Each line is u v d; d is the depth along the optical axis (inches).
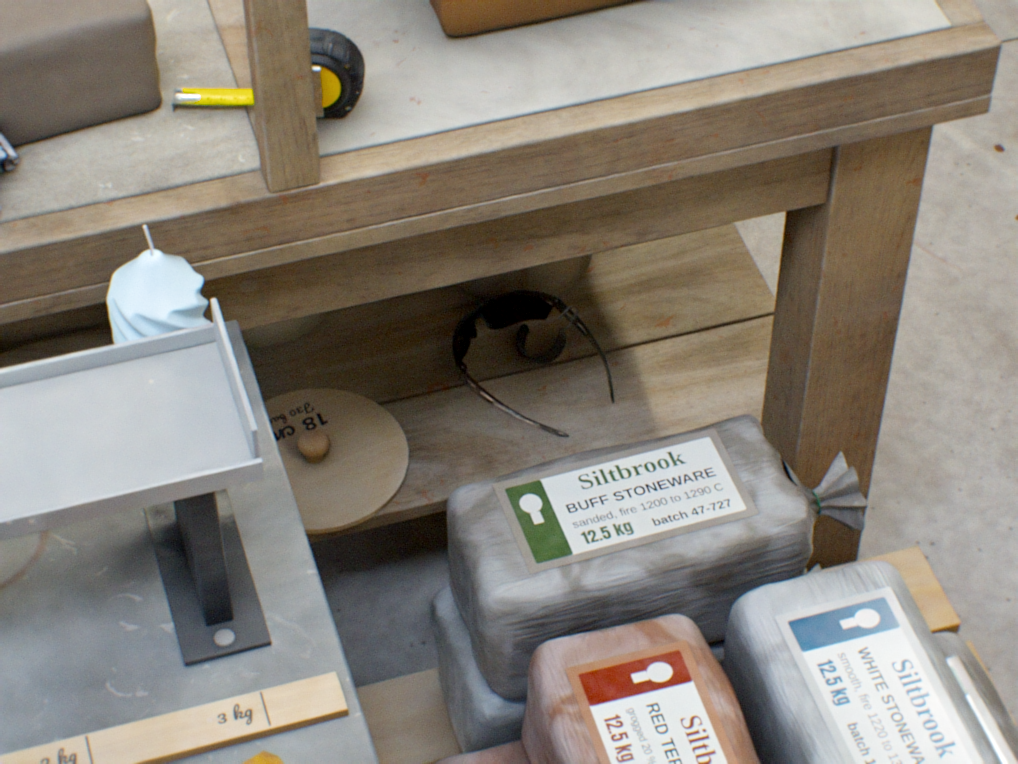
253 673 60.81
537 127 68.57
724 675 71.28
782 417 85.84
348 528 85.84
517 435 88.49
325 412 88.98
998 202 108.90
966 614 92.47
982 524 95.62
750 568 75.58
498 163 68.40
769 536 75.08
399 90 69.60
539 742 72.05
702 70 70.23
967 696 77.25
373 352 91.47
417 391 90.05
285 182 66.39
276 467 65.66
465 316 90.51
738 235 96.01
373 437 88.11
